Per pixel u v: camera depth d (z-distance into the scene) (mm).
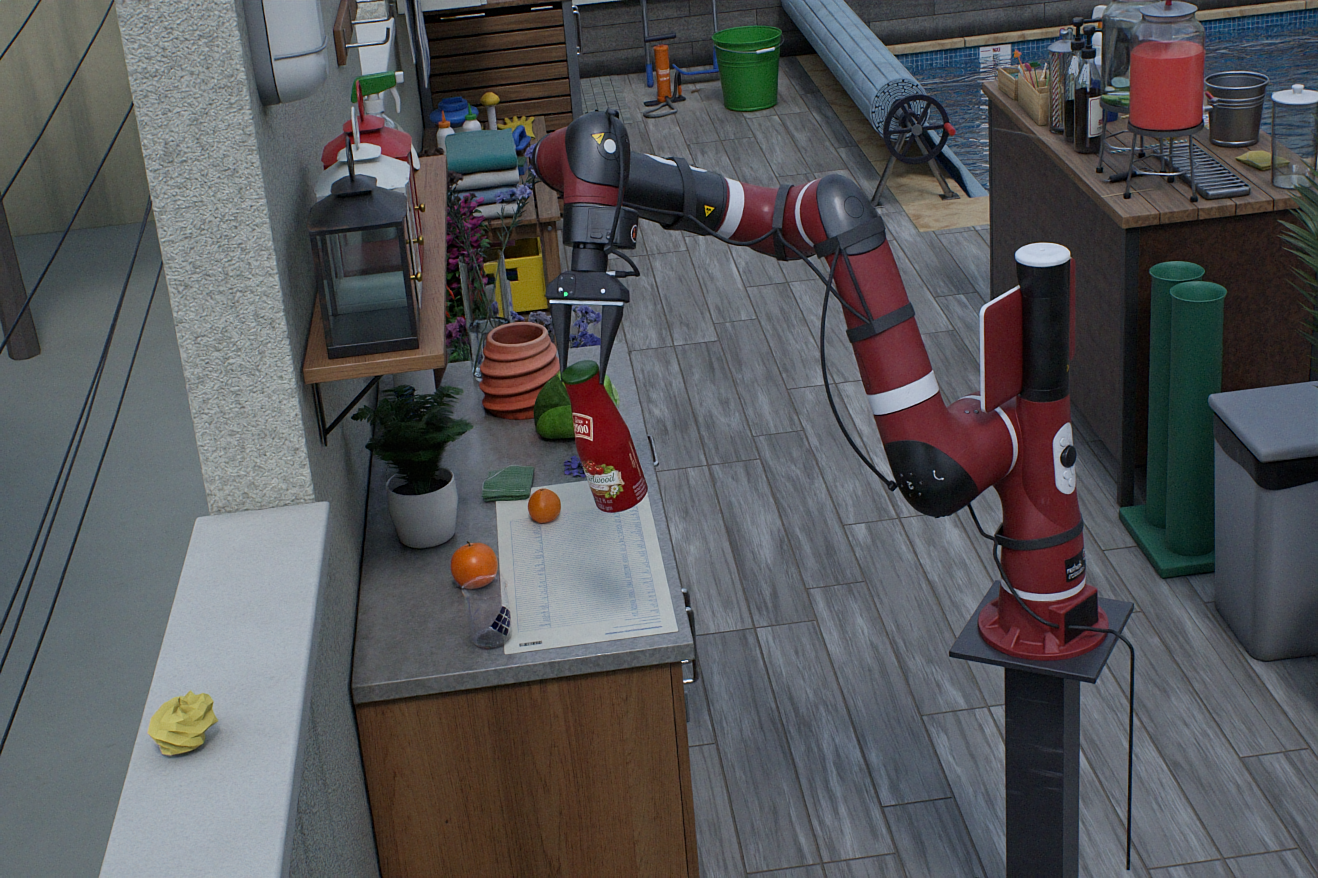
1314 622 4154
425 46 5861
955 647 3051
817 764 3979
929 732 4051
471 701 2868
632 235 2641
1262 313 4726
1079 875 3583
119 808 2042
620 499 2708
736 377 5870
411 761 2896
